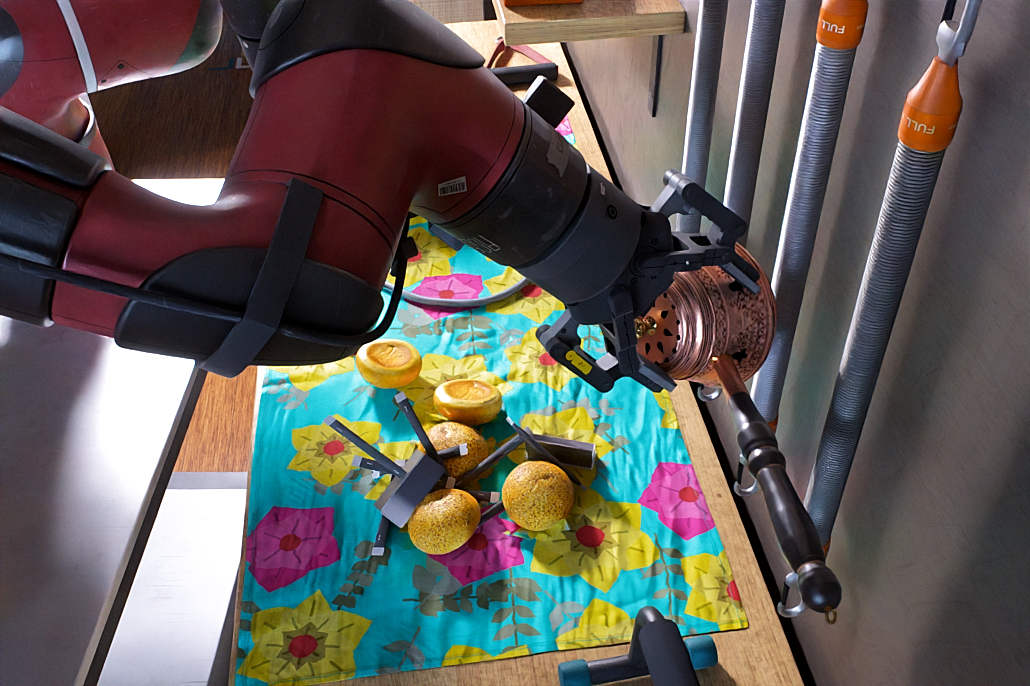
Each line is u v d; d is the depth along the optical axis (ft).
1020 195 1.736
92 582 3.244
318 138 1.452
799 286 2.377
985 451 1.927
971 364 1.946
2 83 3.773
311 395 3.845
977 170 1.860
